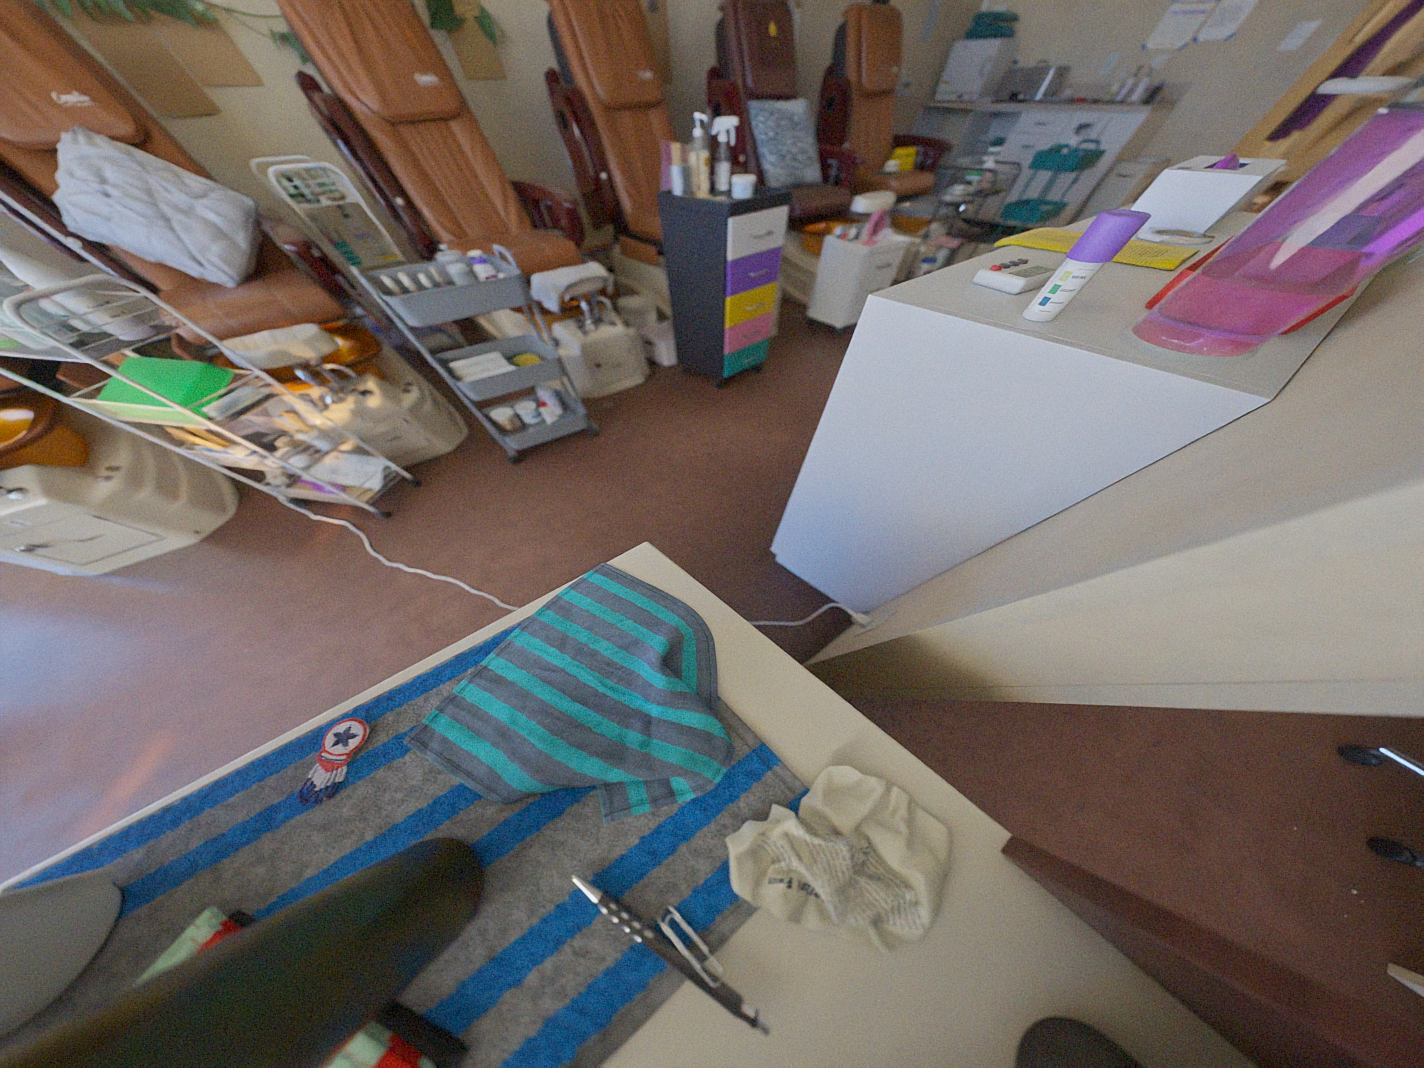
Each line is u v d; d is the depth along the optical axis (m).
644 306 2.095
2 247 0.640
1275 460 0.188
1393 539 0.121
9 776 0.868
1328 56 2.403
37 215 1.146
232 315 1.249
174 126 1.482
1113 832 0.776
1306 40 2.305
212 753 0.892
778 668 0.303
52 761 0.887
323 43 1.244
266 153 1.645
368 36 1.268
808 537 0.934
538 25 1.803
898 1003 0.193
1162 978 0.182
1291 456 0.180
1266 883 0.724
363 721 0.272
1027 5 2.849
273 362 1.120
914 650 0.422
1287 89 2.439
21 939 0.184
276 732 0.919
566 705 0.283
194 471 1.365
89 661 1.040
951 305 0.394
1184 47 2.566
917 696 0.516
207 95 1.468
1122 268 0.458
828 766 0.260
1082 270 0.319
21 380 0.844
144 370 0.936
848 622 1.079
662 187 1.939
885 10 2.167
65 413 1.220
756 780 0.252
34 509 1.031
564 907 0.215
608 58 1.616
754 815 0.240
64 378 1.162
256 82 1.504
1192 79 2.625
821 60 2.614
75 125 1.103
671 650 0.300
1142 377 0.314
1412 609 0.130
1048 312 0.353
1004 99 3.036
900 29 2.244
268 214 1.288
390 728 0.275
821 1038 0.187
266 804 0.247
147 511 1.196
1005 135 3.355
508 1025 0.188
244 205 1.248
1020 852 0.220
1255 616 0.165
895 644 0.443
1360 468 0.136
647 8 1.957
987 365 0.387
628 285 2.379
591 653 0.308
